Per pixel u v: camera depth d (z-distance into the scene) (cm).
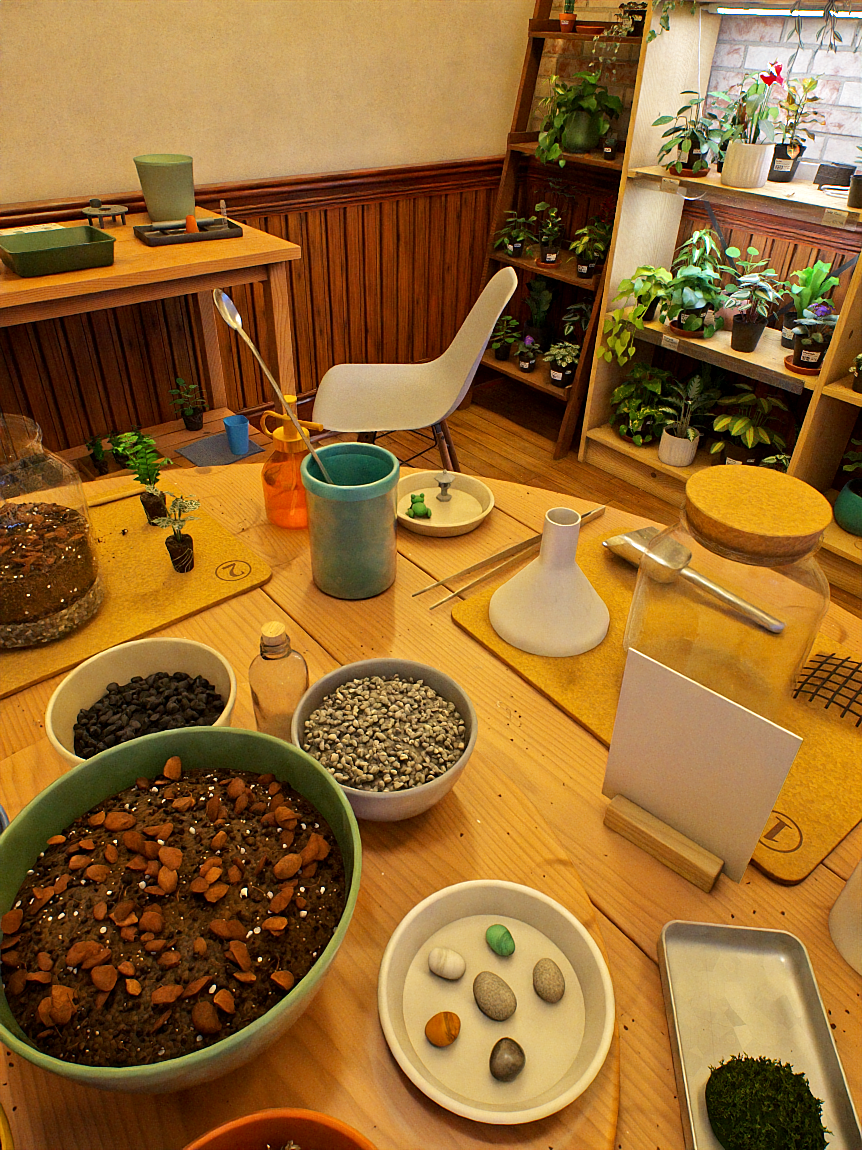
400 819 47.0
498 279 214.2
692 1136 37.6
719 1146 38.8
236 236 194.5
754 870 51.7
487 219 304.1
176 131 218.2
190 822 39.7
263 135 234.3
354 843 37.5
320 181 249.9
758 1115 38.1
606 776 54.2
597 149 271.4
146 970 33.4
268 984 34.0
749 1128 38.1
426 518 85.3
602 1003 39.4
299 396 284.9
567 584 66.9
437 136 273.4
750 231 246.4
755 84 204.5
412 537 83.2
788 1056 42.3
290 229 252.6
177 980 33.3
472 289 316.2
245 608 72.5
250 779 43.0
